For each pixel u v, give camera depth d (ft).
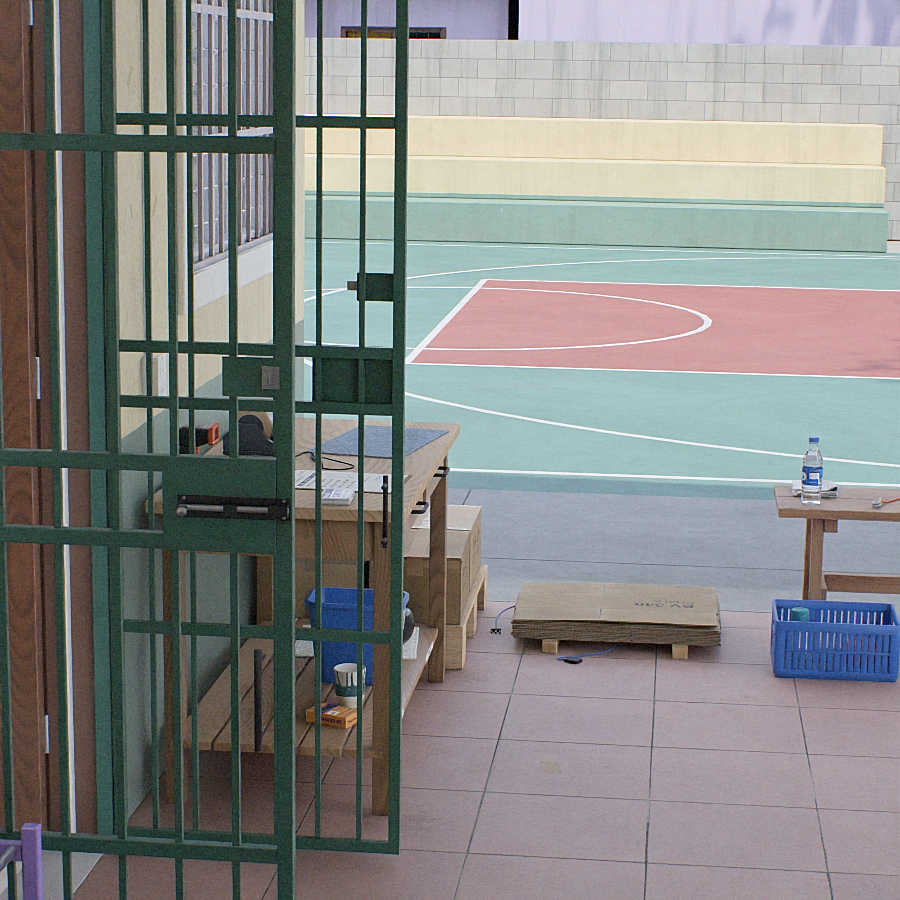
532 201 67.331
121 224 14.848
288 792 10.424
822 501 20.524
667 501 27.375
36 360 14.599
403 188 13.930
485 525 25.793
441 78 71.231
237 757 10.441
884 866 14.884
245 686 17.240
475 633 20.856
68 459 10.237
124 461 10.206
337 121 13.903
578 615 20.418
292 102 9.783
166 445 16.411
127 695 15.469
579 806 16.033
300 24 21.470
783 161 68.522
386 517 14.562
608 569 23.625
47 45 9.880
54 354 10.159
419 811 15.877
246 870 14.657
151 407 14.416
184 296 16.587
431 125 69.608
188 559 17.301
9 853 9.836
